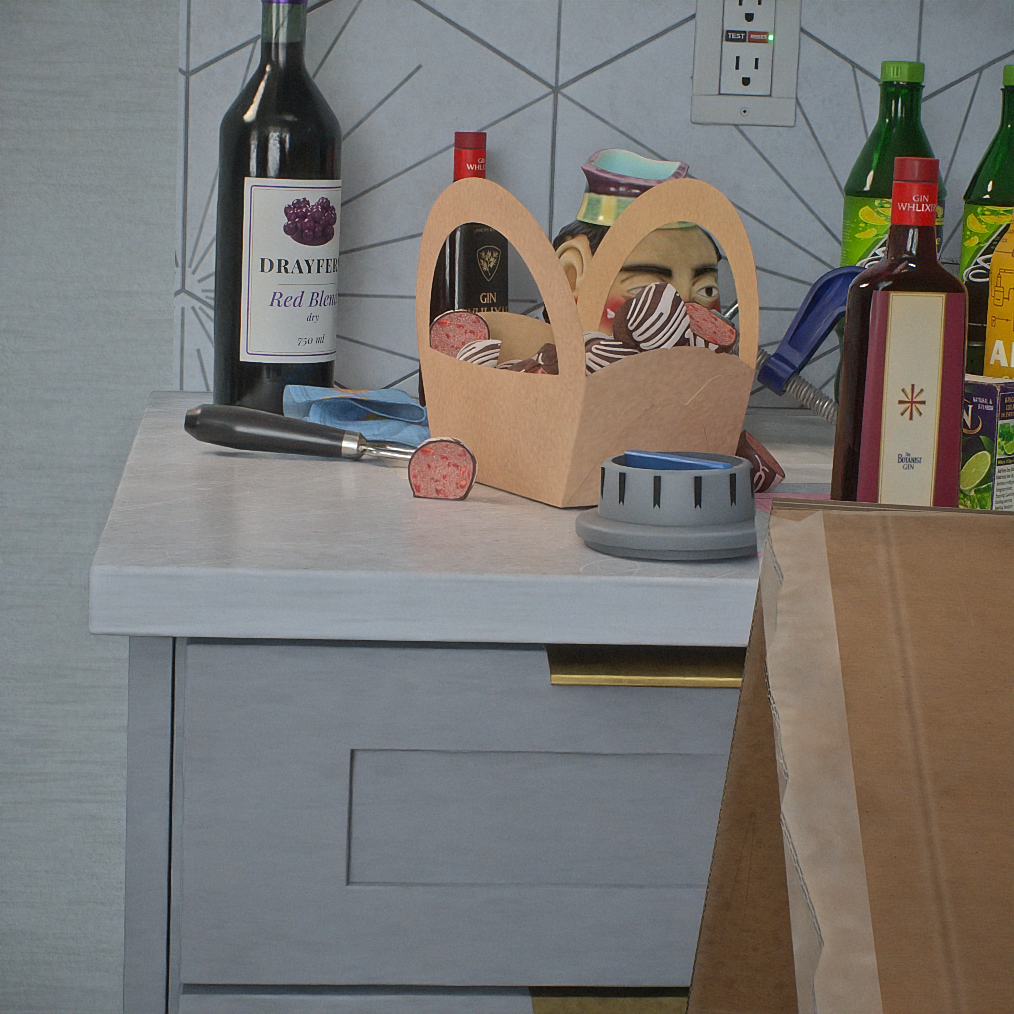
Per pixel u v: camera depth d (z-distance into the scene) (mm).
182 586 1096
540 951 1156
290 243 1574
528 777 1149
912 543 910
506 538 1200
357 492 1320
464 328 1408
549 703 1138
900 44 1733
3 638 1745
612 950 1159
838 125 1738
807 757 827
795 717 842
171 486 1316
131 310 1718
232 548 1146
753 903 1059
